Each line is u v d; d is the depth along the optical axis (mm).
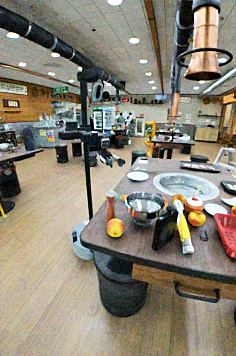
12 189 2025
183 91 7202
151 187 832
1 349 503
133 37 2428
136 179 898
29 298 814
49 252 1182
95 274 1017
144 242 454
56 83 5841
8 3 1257
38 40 1798
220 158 2014
